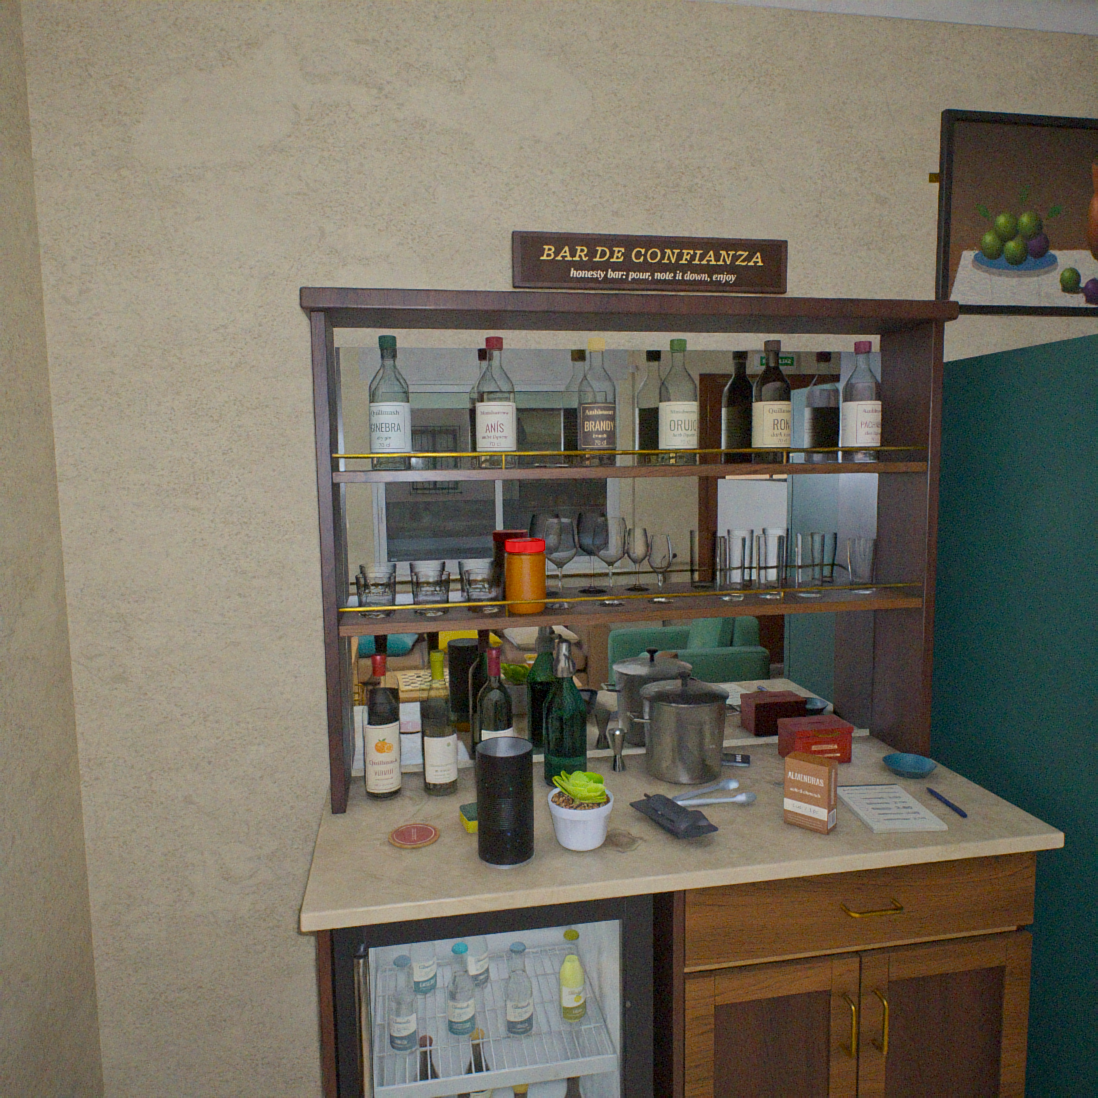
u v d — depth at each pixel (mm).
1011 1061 1565
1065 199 1990
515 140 1756
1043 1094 1651
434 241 1748
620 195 1808
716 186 1843
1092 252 2017
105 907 1766
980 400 1765
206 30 1630
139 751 1746
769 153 1857
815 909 1456
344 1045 1332
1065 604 1556
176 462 1701
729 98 1829
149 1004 1803
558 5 1744
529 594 1662
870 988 1493
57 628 1643
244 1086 1860
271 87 1662
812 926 1458
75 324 1642
